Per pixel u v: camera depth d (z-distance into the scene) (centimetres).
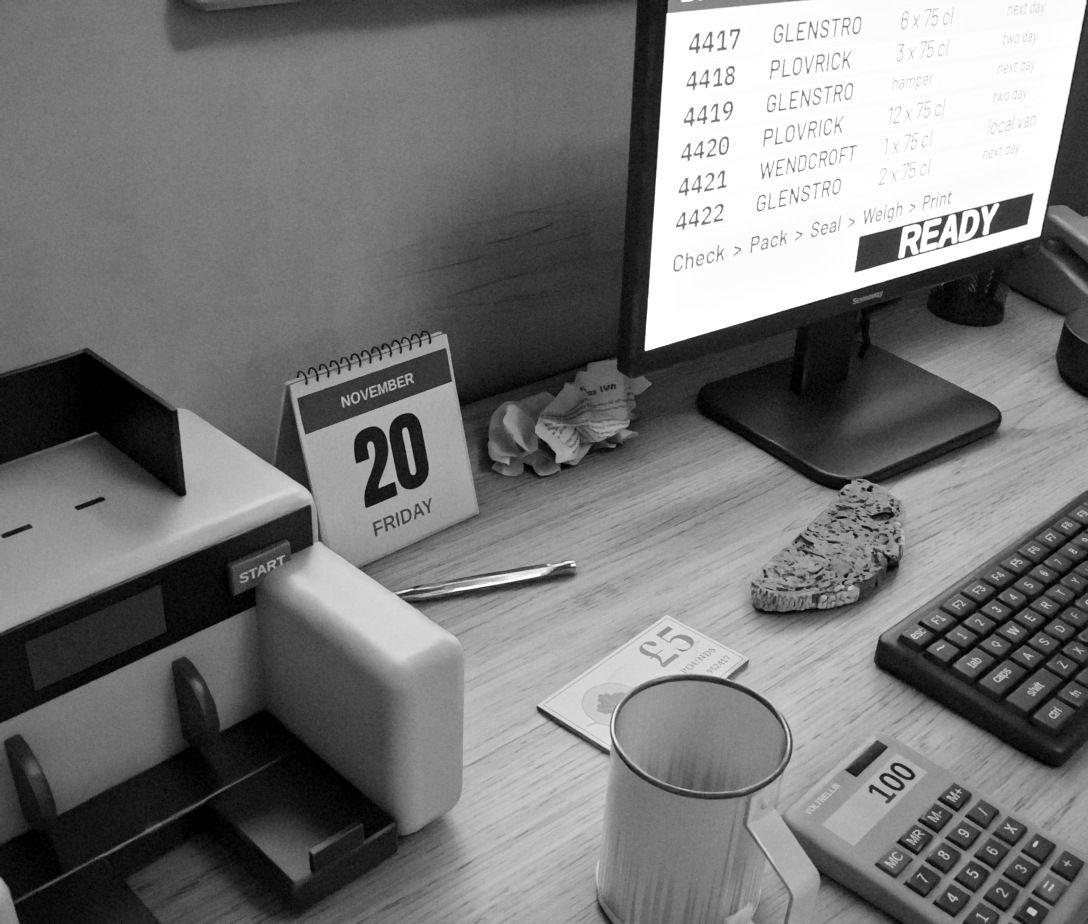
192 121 81.5
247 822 59.7
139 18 76.2
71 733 58.2
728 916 57.0
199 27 79.1
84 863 56.6
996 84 100.7
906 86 94.1
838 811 64.0
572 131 104.3
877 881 60.2
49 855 56.8
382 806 61.2
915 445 101.0
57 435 66.5
